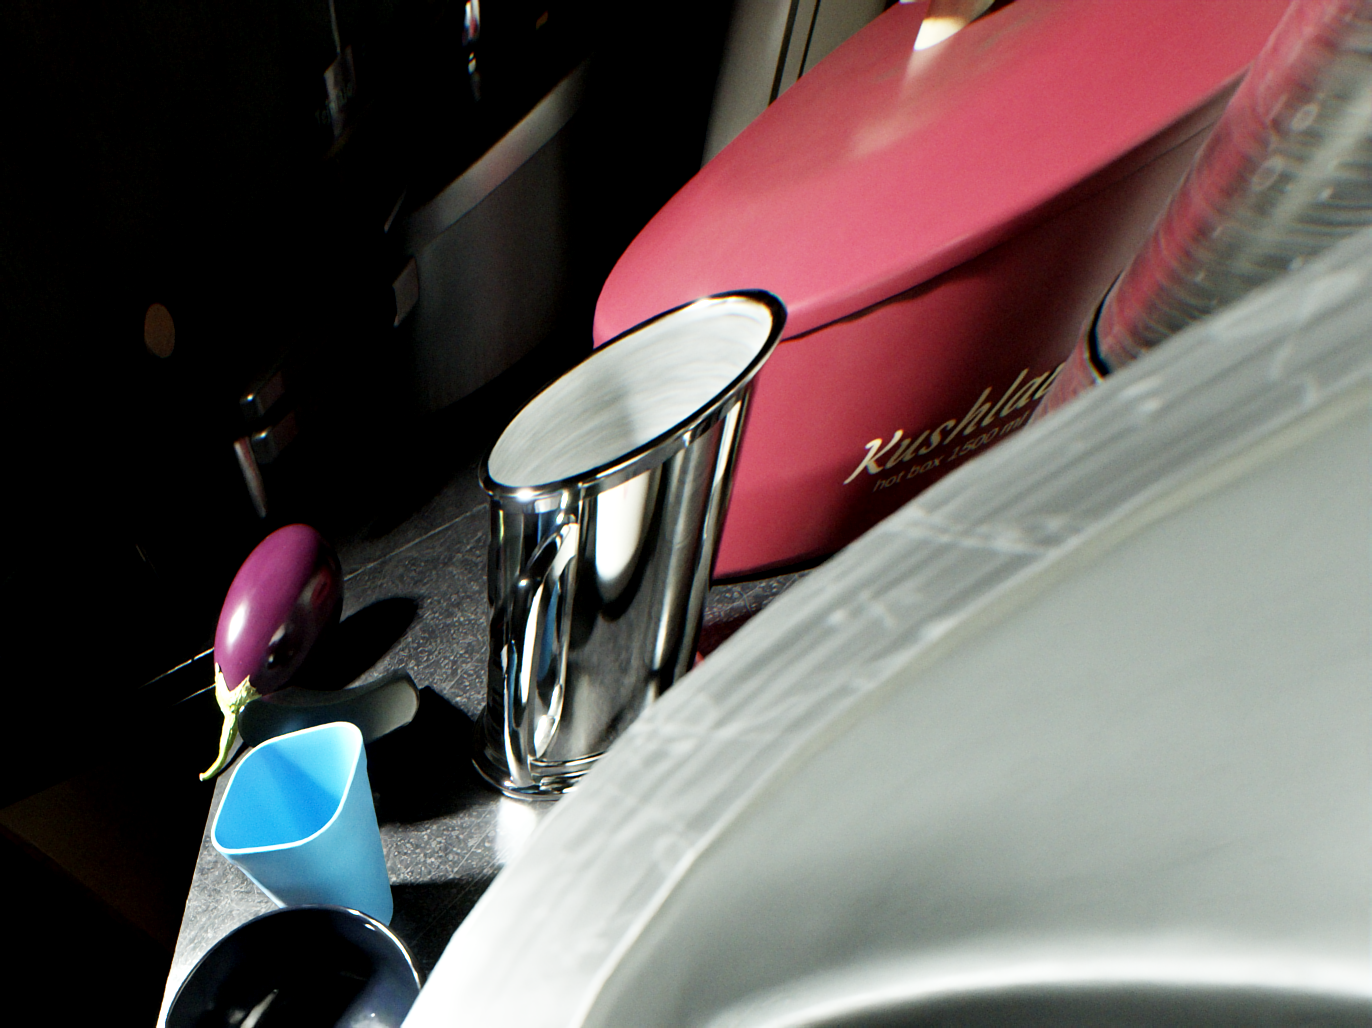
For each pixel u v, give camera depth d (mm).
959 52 155
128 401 538
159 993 1572
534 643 162
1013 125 141
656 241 210
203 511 483
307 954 223
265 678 347
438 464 416
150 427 518
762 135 191
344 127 464
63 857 960
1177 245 91
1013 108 141
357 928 184
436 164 310
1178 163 135
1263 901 79
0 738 680
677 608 176
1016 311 156
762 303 138
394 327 359
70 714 609
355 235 357
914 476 190
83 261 622
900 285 155
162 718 571
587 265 350
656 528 154
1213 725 57
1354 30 71
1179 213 91
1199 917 84
